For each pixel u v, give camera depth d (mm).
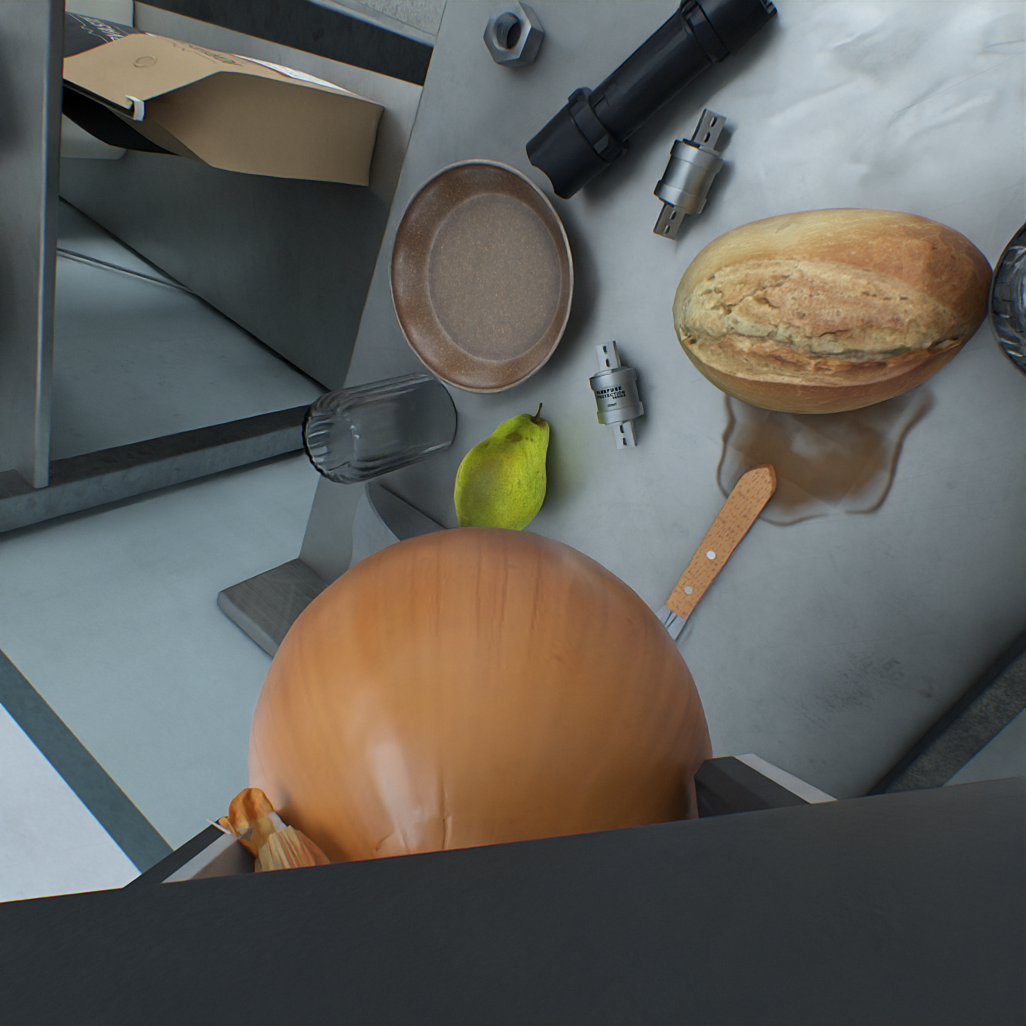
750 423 430
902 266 310
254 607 624
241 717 557
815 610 439
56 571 607
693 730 109
